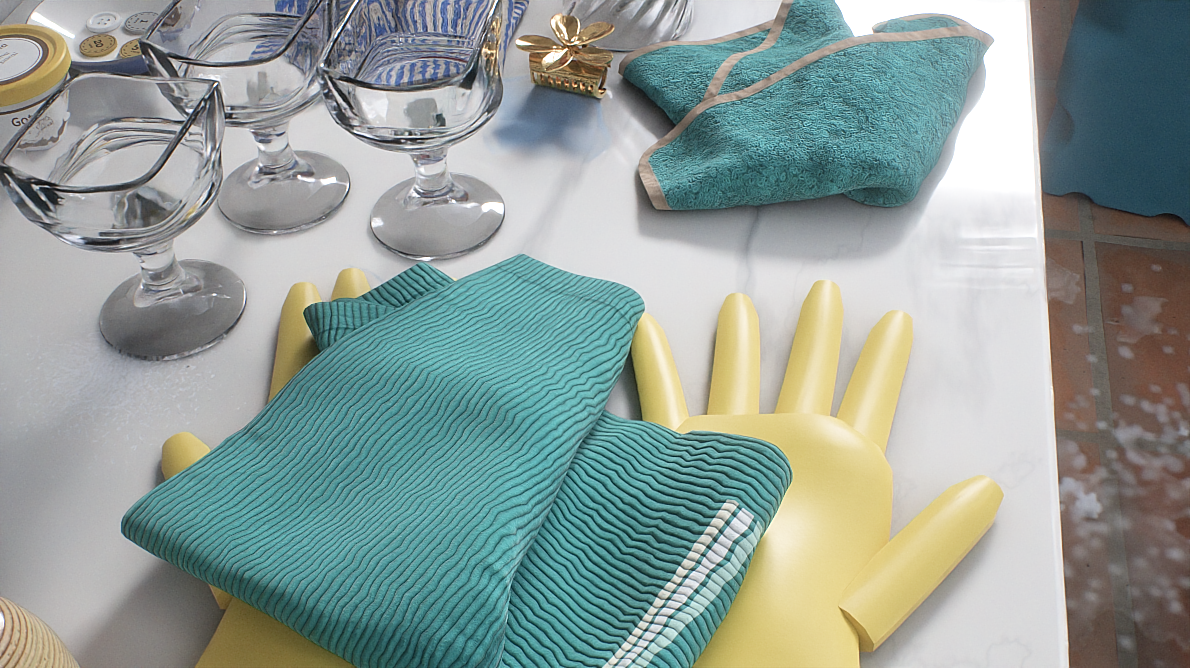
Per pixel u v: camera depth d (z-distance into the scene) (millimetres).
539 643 488
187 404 602
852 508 528
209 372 617
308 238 684
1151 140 1973
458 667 447
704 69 749
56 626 519
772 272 655
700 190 678
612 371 580
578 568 512
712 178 678
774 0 838
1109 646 1528
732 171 676
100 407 603
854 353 613
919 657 498
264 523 508
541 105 762
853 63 705
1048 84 2340
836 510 526
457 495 496
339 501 514
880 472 540
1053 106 2290
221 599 514
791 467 541
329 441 536
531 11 837
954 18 808
